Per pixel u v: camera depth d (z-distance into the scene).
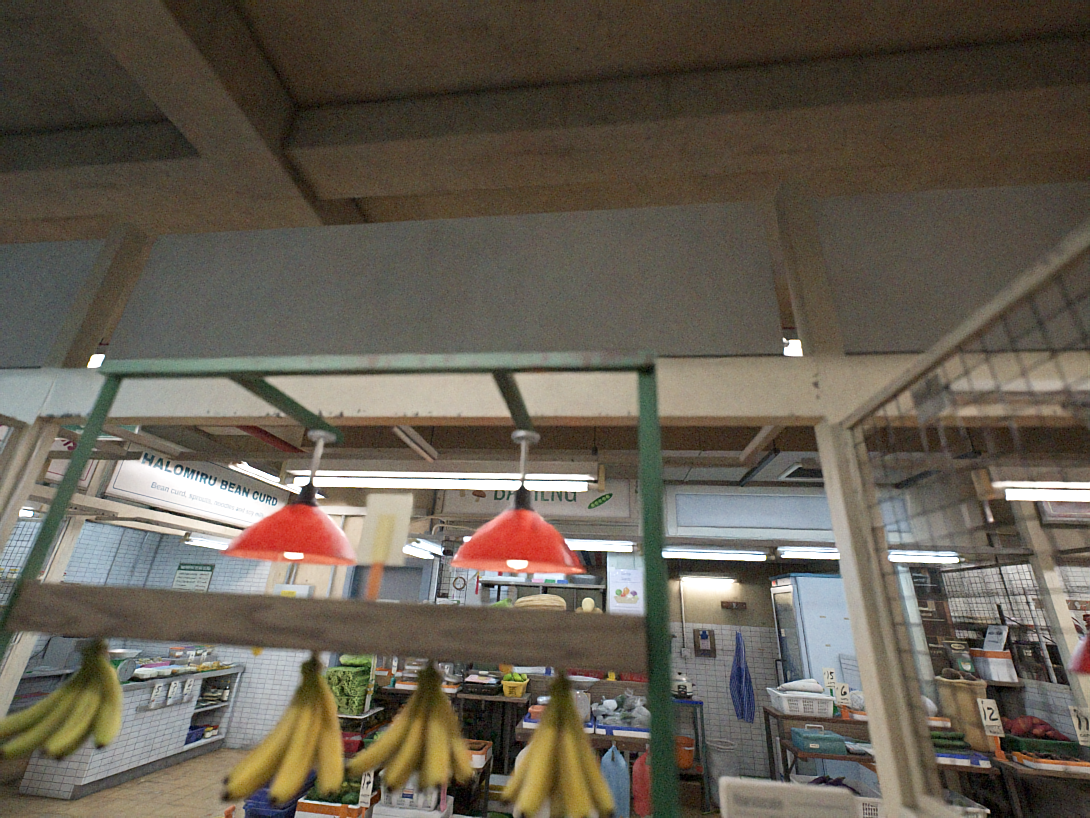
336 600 0.752
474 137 1.707
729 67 1.674
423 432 3.623
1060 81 1.465
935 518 3.769
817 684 3.326
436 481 1.807
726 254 1.574
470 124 1.724
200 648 5.831
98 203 2.091
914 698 0.997
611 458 1.787
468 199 2.276
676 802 0.595
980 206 1.525
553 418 1.361
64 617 0.796
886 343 1.387
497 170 1.832
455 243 1.737
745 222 1.614
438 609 0.728
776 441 3.267
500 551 0.963
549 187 2.188
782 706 3.265
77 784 3.922
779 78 1.620
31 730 0.759
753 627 5.190
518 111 1.719
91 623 0.786
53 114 1.970
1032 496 1.538
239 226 2.519
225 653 5.772
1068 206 1.486
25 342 1.811
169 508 4.648
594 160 1.770
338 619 0.740
